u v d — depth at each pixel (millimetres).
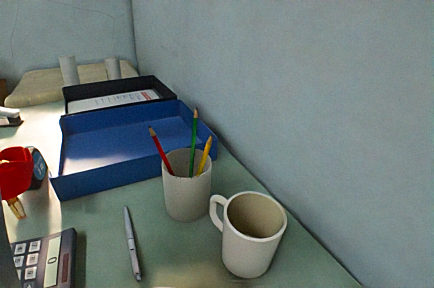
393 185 270
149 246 337
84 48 1424
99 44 1457
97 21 1384
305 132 388
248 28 461
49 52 1331
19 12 1139
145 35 1246
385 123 266
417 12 203
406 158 250
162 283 291
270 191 515
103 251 323
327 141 352
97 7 1344
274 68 421
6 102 925
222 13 532
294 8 349
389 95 254
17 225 341
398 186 264
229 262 297
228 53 548
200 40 664
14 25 1158
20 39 1212
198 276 302
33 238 313
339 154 337
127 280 290
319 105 351
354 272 346
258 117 496
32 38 1245
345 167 331
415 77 224
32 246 299
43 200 395
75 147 541
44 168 447
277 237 256
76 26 1338
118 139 582
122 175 430
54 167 478
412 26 212
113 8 1391
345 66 298
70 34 1343
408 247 260
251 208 330
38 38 1262
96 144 557
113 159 509
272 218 314
